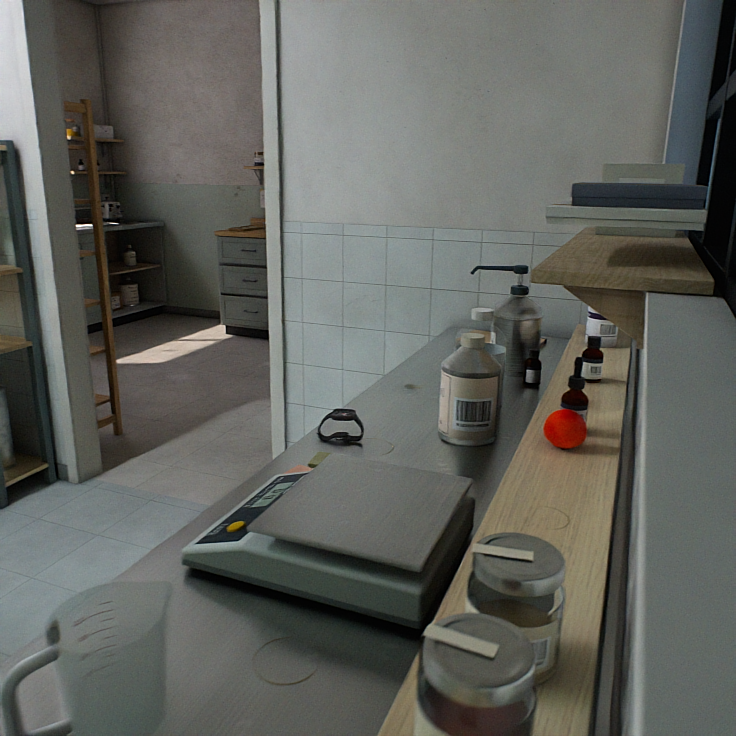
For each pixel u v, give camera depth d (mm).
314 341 2268
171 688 610
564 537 683
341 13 1956
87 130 3009
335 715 583
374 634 685
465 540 840
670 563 243
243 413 3762
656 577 234
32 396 2870
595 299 895
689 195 873
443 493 821
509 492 778
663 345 556
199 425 3576
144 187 6107
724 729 170
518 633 406
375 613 698
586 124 1783
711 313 690
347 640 676
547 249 1901
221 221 5886
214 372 4520
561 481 808
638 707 178
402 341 2144
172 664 640
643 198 892
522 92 1823
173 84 5725
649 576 234
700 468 322
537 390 1470
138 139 6002
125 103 5958
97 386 4196
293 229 2192
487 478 1041
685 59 1442
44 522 2574
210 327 5818
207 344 5247
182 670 633
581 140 1797
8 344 2657
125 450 3244
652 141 1734
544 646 474
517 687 367
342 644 670
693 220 841
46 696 599
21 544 2421
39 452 2944
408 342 2137
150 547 2413
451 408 1156
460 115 1901
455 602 577
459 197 1960
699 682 186
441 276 2040
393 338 2154
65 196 2640
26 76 2437
